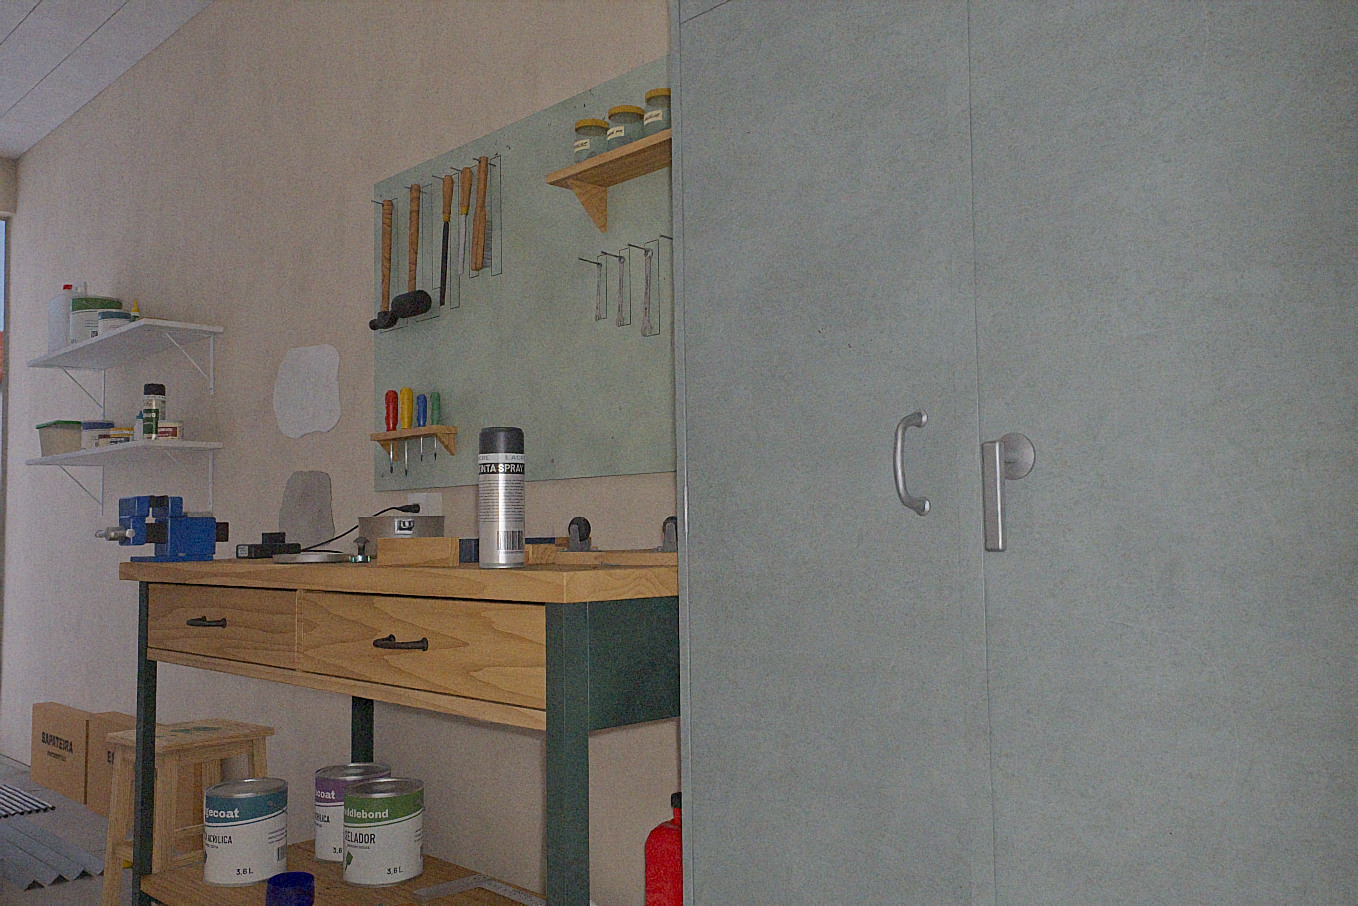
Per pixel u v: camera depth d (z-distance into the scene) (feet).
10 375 18.026
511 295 8.587
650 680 5.358
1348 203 3.243
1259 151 3.414
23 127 16.699
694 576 5.030
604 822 7.734
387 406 9.536
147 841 8.589
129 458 13.720
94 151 15.540
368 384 10.186
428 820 9.266
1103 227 3.744
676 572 5.328
